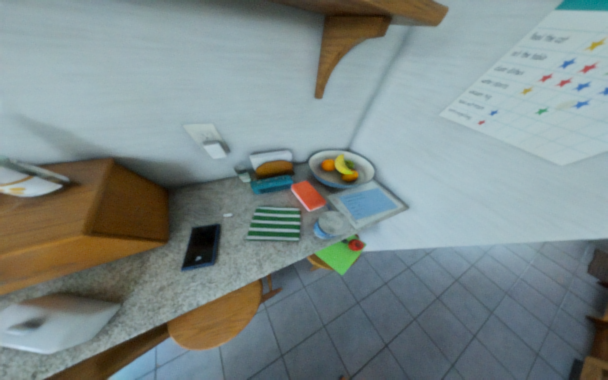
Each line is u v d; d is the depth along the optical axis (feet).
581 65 0.668
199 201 1.521
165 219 1.285
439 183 1.414
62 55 0.639
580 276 4.298
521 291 3.817
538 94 0.786
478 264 4.200
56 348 0.703
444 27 0.958
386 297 3.386
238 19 0.742
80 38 0.620
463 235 1.442
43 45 0.602
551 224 0.949
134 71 0.759
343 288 3.415
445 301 3.464
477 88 0.952
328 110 1.495
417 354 2.799
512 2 0.738
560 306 3.676
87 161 0.999
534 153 0.876
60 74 0.680
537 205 0.963
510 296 3.709
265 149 1.635
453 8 0.895
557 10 0.661
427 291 3.569
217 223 1.376
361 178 1.978
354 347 2.769
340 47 0.859
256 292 1.736
